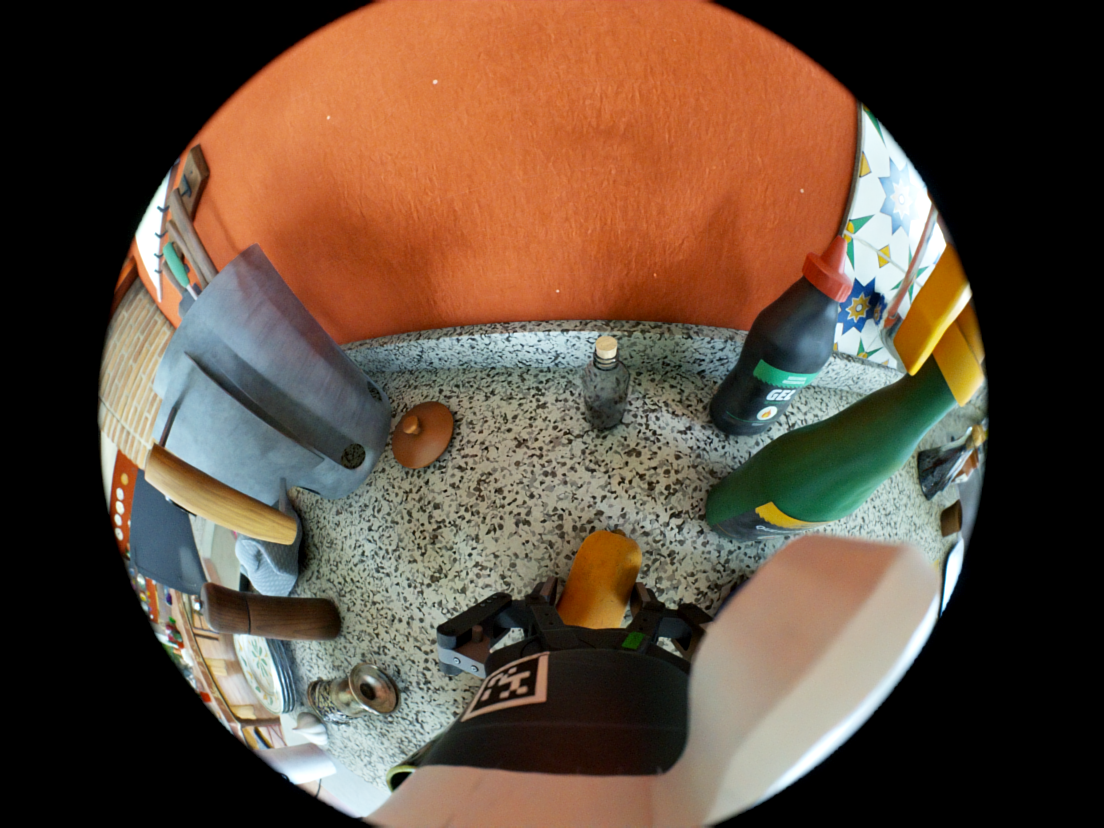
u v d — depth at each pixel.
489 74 0.069
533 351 0.287
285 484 0.164
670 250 0.175
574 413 0.270
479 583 0.198
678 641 0.097
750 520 0.127
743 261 0.160
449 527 0.230
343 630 0.175
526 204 0.164
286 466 0.161
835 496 0.071
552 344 0.272
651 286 0.210
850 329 0.148
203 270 0.109
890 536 0.095
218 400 0.088
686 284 0.199
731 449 0.217
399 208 0.166
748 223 0.130
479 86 0.077
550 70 0.066
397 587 0.202
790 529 0.109
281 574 0.177
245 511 0.099
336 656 0.155
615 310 0.243
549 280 0.226
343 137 0.091
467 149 0.123
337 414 0.222
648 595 0.132
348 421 0.237
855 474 0.059
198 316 0.065
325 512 0.258
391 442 0.294
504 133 0.113
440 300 0.262
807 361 0.120
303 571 0.216
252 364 0.125
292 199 0.129
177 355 0.054
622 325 0.246
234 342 0.104
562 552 0.203
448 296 0.257
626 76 0.062
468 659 0.075
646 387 0.270
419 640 0.172
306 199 0.135
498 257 0.211
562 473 0.240
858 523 0.130
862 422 0.056
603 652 0.050
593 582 0.147
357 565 0.218
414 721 0.118
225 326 0.092
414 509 0.244
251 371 0.125
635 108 0.084
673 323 0.237
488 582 0.198
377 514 0.247
